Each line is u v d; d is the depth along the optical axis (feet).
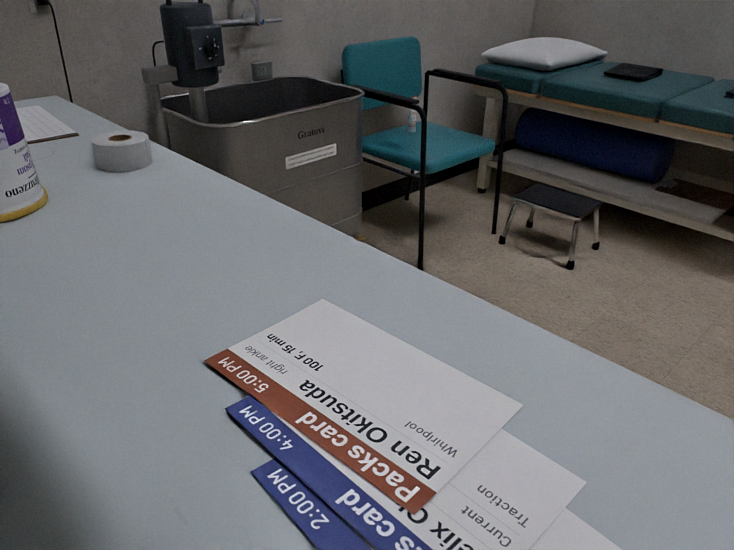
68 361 1.471
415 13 8.867
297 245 2.046
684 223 8.123
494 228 8.954
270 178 6.087
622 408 1.362
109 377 1.421
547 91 8.761
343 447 1.226
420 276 1.876
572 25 10.613
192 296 1.745
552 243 8.772
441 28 9.401
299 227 2.173
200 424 1.291
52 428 1.272
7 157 2.114
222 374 1.439
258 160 5.893
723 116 7.227
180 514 1.090
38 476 1.160
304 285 1.813
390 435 1.263
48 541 1.037
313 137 6.300
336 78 8.247
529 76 8.911
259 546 1.036
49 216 2.213
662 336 6.750
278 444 1.229
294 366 1.458
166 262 1.922
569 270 8.062
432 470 1.182
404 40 8.373
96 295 1.740
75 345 1.528
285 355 1.496
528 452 1.238
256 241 2.067
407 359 1.498
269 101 7.358
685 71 9.563
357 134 6.772
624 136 9.091
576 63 9.586
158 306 1.695
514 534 1.063
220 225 2.174
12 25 5.324
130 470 1.177
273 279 1.841
